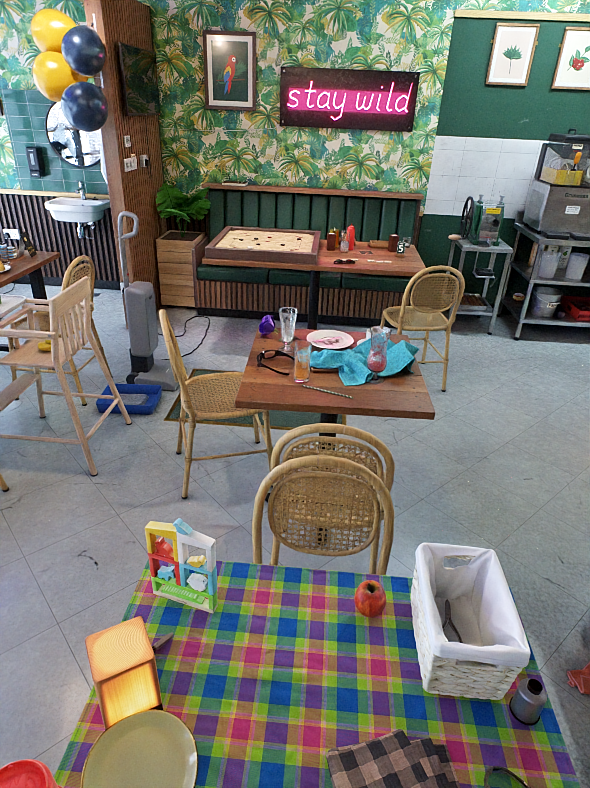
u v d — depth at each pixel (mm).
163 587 1064
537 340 4369
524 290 4795
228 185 4399
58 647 1758
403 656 969
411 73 4021
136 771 769
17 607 1889
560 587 2068
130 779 761
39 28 3250
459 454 2853
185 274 4536
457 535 2302
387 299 4328
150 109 3968
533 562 2179
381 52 3994
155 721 820
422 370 3770
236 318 4545
